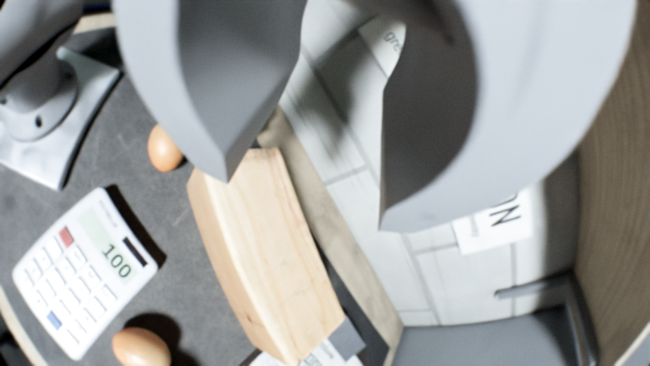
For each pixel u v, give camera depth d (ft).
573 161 0.540
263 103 0.215
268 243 0.557
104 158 0.439
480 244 0.948
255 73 0.174
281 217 0.618
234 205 0.520
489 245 0.920
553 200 0.660
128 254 0.404
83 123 0.354
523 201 0.744
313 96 1.126
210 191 0.488
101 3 1.415
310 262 0.640
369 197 1.221
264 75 0.194
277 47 0.204
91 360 0.183
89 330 0.218
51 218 0.241
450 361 1.008
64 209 0.289
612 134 0.228
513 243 0.860
